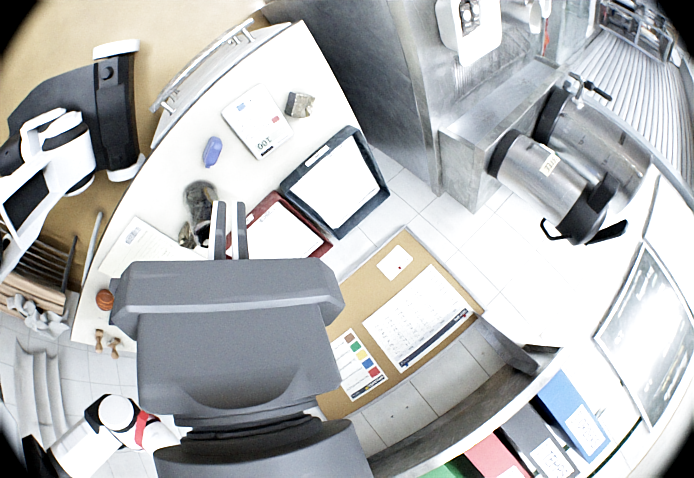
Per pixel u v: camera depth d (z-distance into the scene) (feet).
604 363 1.218
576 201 1.100
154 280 0.243
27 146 0.671
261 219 1.966
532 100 1.420
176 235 1.583
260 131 1.411
